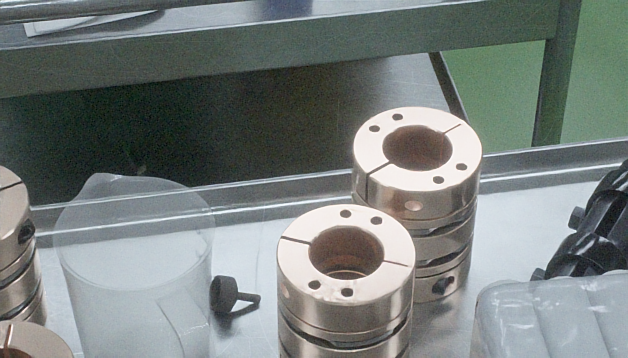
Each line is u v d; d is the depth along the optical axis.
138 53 1.147
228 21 1.184
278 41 1.164
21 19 1.004
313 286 0.839
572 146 1.043
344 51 1.182
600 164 1.056
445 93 1.667
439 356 0.923
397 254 0.851
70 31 1.172
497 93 2.488
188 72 1.168
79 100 1.655
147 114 1.638
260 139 1.607
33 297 0.915
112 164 1.575
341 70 1.698
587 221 0.939
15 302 0.896
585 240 0.913
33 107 1.645
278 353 0.901
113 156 1.585
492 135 2.407
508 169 1.046
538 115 1.274
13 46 1.124
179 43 1.148
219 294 0.954
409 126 0.937
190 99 1.658
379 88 1.674
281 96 1.663
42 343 0.799
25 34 1.169
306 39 1.167
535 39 1.211
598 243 0.911
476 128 2.420
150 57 1.151
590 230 0.928
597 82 2.511
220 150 1.593
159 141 1.604
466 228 0.933
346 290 0.832
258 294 0.962
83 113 1.638
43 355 0.793
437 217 0.910
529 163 1.047
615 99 2.477
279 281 0.850
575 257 0.906
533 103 2.469
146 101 1.654
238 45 1.159
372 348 0.851
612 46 2.586
